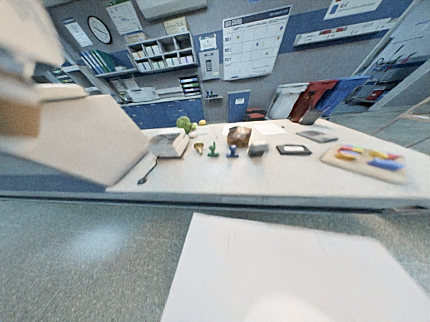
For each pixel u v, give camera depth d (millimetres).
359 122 1936
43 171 269
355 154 318
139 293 551
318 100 2033
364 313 114
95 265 664
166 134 483
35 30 111
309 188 278
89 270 647
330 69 1745
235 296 132
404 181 251
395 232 638
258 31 1442
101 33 1536
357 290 126
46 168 246
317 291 129
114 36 1567
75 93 267
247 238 179
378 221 692
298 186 287
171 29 1344
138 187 349
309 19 1344
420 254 556
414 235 618
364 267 140
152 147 412
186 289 141
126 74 1972
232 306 126
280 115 2128
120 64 1848
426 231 627
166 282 572
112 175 364
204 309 127
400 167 263
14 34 98
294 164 359
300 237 173
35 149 216
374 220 699
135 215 911
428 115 551
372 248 153
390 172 274
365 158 331
